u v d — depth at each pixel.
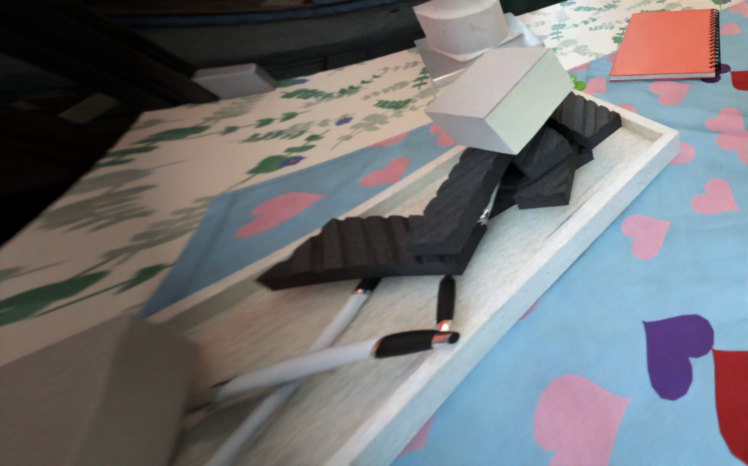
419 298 0.359
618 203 0.420
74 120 2.009
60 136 1.685
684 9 0.862
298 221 0.470
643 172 0.443
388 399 0.291
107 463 0.280
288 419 0.316
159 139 0.623
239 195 0.516
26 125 1.658
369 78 0.728
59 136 1.684
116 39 0.645
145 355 0.316
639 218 0.424
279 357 0.347
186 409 0.323
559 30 0.829
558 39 0.795
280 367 0.319
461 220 0.345
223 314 0.384
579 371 0.313
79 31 0.634
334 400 0.316
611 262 0.385
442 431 0.301
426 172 0.463
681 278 0.366
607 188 0.417
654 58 0.673
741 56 0.679
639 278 0.370
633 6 0.901
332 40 3.172
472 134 0.391
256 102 0.686
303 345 0.349
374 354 0.308
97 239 0.496
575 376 0.311
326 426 0.307
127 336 0.314
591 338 0.331
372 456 0.284
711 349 0.317
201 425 0.330
